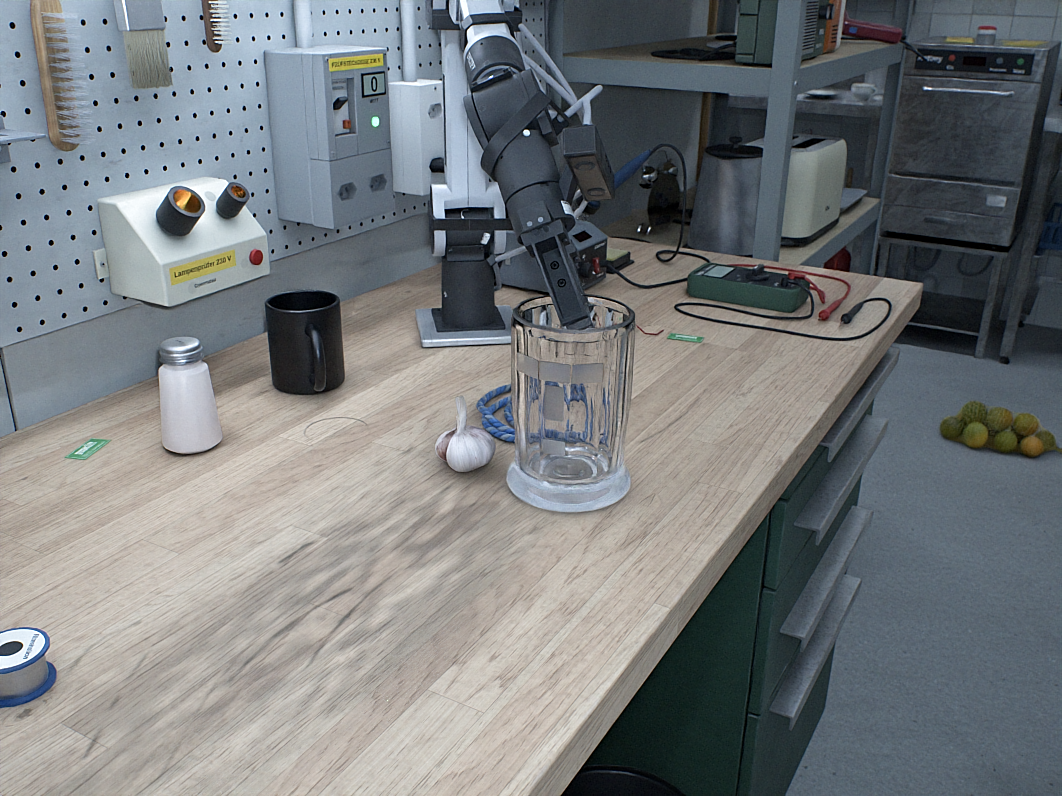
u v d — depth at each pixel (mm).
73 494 912
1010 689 2070
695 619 1357
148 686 672
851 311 1401
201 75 1110
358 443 1018
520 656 707
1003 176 3560
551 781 619
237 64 1151
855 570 2475
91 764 606
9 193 945
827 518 1304
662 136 2383
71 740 624
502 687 676
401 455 994
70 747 619
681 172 2535
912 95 3617
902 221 3780
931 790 1811
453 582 791
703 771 1441
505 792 590
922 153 3666
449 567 810
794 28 1573
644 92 2244
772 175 1667
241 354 1245
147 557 817
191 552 825
